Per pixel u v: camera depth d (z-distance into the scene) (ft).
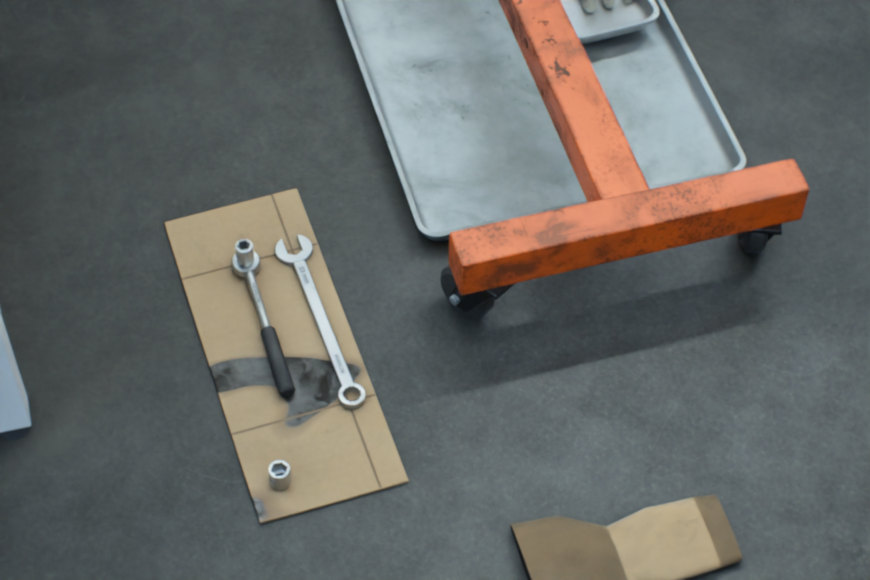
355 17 7.690
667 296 6.797
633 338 6.678
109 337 6.674
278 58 7.557
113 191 7.109
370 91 7.314
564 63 6.864
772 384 6.551
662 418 6.462
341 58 7.556
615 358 6.622
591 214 6.394
